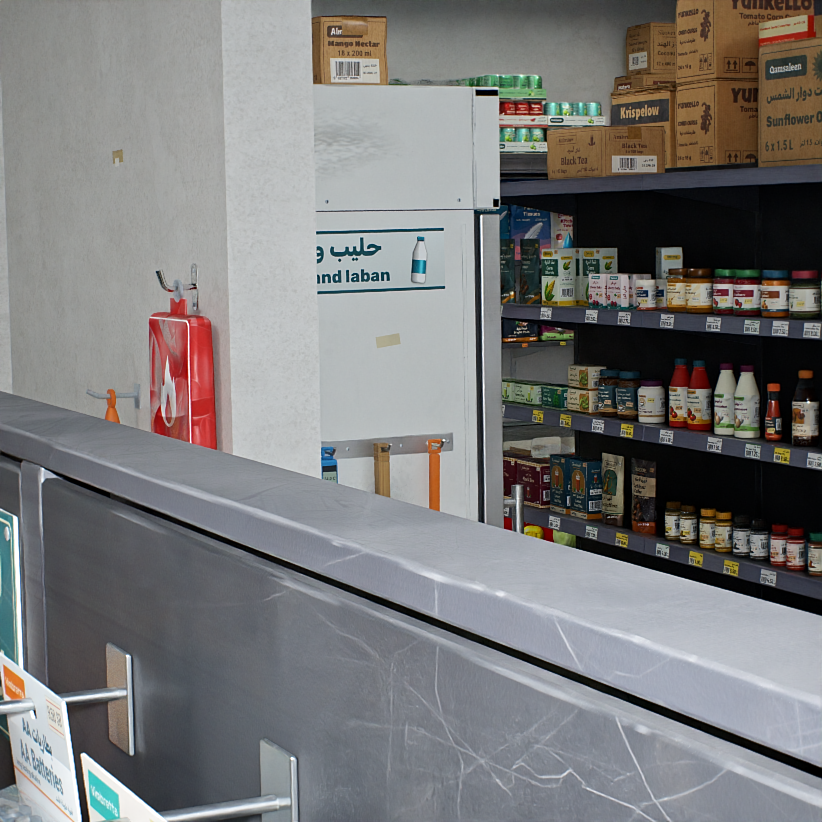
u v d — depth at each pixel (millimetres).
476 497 3418
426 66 8370
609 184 5407
